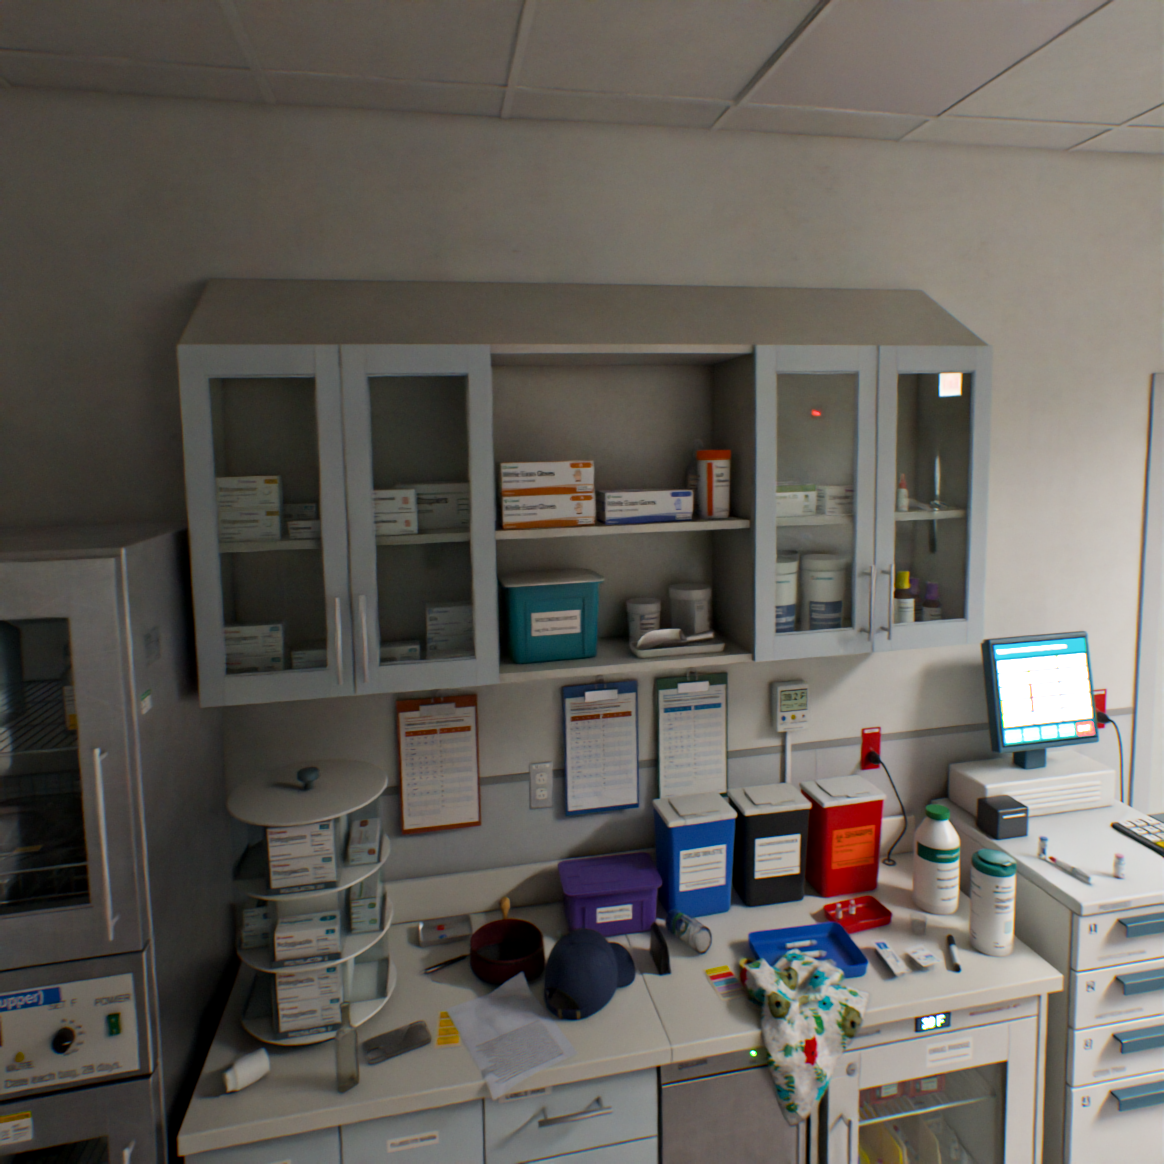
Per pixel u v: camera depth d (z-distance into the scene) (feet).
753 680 8.298
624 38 5.917
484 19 5.609
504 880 7.841
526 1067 5.841
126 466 6.917
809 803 7.757
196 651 6.473
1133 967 6.936
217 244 6.903
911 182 8.152
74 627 4.858
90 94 6.612
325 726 7.460
